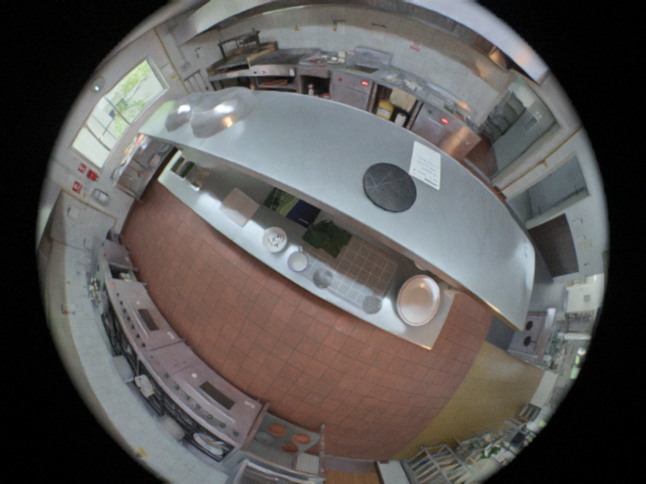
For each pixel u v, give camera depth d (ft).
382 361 4.672
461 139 4.162
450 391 4.014
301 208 2.737
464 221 0.947
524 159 3.215
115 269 3.701
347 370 4.632
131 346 1.981
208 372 3.795
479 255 0.888
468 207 0.975
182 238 5.740
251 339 4.890
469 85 2.814
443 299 2.357
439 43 1.817
